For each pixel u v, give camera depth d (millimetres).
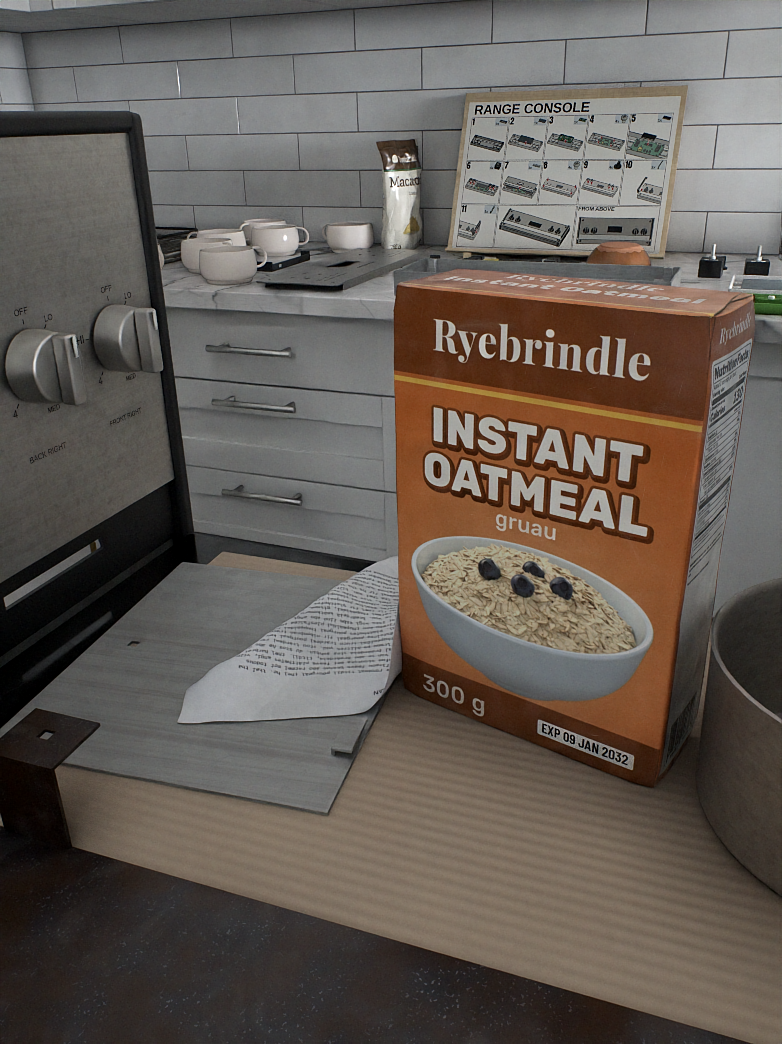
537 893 328
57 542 520
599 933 311
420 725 420
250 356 1627
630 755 375
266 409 1612
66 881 336
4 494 477
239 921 318
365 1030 279
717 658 331
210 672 448
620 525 338
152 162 2208
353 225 2003
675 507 323
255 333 1604
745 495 1398
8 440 475
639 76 1737
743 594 376
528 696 397
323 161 2043
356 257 1788
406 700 439
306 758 398
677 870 337
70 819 368
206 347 1608
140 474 584
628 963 300
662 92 1701
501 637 394
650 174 1713
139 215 547
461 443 369
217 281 1603
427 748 405
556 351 329
